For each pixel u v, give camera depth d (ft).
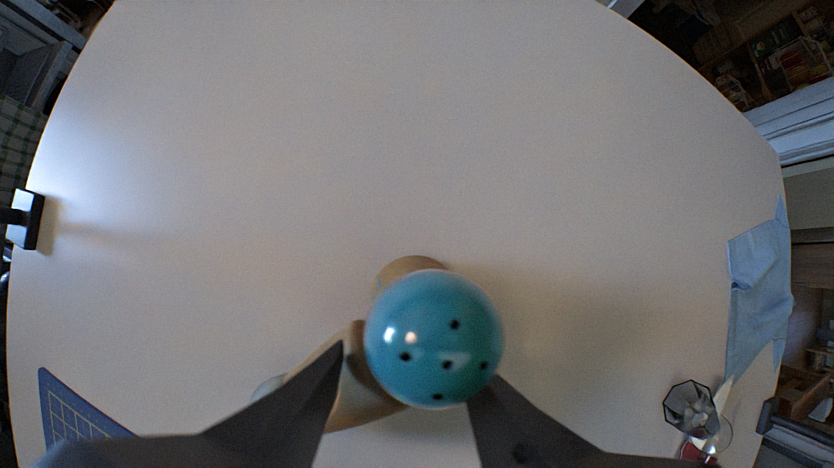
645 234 0.513
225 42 0.476
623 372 0.474
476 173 0.487
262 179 0.454
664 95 0.584
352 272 0.451
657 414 0.471
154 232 0.420
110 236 0.403
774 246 0.599
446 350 0.172
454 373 0.171
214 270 0.428
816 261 3.073
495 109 0.506
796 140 1.109
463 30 0.525
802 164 1.183
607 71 0.559
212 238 0.434
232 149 0.454
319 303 0.441
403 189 0.473
